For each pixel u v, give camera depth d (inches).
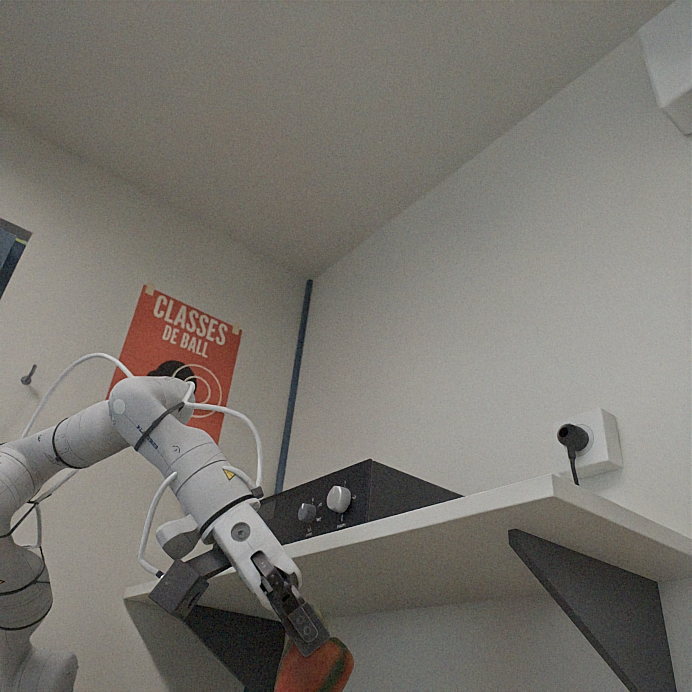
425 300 56.38
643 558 27.18
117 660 48.35
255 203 67.30
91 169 64.05
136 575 51.66
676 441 32.59
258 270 73.63
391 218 67.49
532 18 47.73
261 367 68.38
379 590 38.18
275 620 52.89
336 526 32.40
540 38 49.02
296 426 66.33
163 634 51.25
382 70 52.55
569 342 41.02
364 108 55.89
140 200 66.52
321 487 35.00
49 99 57.97
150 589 46.17
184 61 53.41
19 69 55.48
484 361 46.86
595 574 27.30
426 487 34.34
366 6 48.03
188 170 64.05
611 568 28.29
